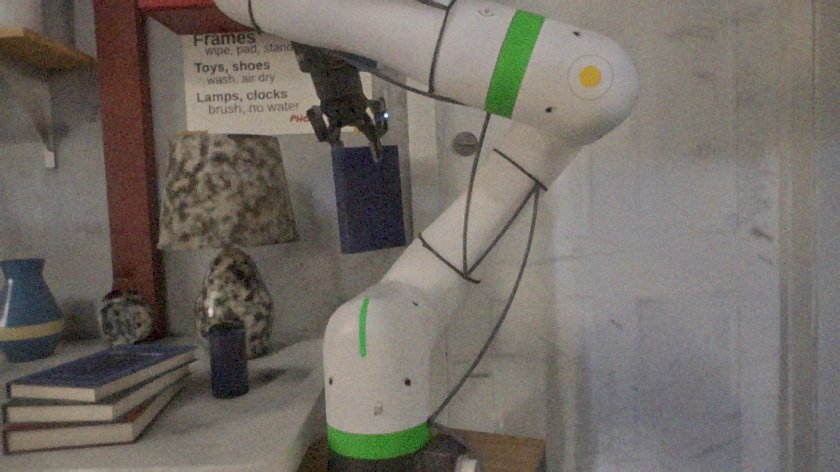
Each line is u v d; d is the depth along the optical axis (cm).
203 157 104.0
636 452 147.8
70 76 134.7
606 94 64.9
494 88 67.9
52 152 135.2
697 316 145.3
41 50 120.0
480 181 88.3
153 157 134.6
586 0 141.2
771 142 142.7
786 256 141.3
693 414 146.8
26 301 117.3
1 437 78.0
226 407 86.2
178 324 137.7
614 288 145.6
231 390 90.0
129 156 130.4
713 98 142.0
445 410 136.3
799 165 136.9
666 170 143.3
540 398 147.3
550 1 141.4
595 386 146.9
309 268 136.3
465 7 67.9
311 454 88.5
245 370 91.8
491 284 146.2
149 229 131.4
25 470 67.6
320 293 136.6
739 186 143.5
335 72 90.5
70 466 68.1
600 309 146.0
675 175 143.3
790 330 141.9
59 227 136.9
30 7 120.4
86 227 136.7
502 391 147.7
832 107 130.4
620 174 143.9
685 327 145.5
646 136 143.1
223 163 104.3
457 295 89.1
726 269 144.8
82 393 73.1
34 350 118.2
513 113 70.0
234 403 87.8
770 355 145.9
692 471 147.7
